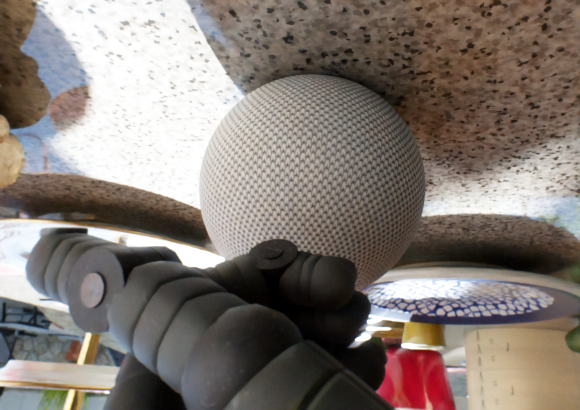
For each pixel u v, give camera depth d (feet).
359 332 0.444
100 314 0.307
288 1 0.566
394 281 1.376
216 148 0.615
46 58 0.692
